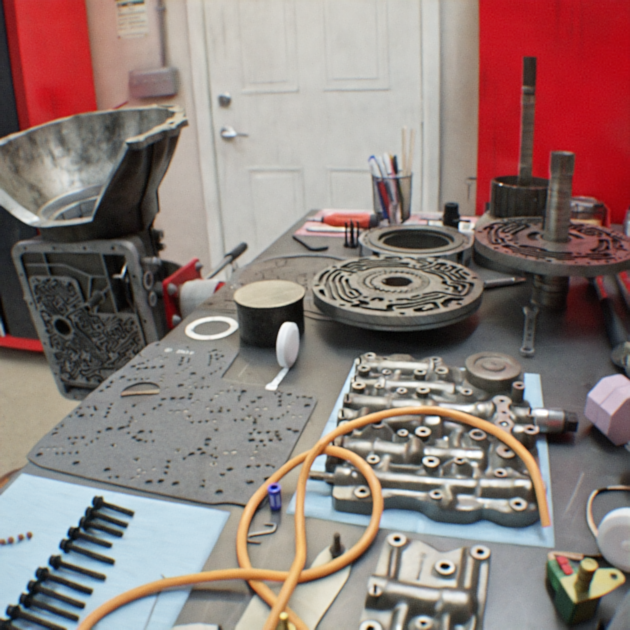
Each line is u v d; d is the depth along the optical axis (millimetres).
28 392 2481
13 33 2006
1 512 506
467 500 478
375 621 375
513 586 411
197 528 489
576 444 562
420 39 2069
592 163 1252
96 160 1409
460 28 2008
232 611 408
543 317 838
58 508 513
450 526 475
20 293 2521
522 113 959
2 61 2070
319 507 507
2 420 2277
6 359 2786
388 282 871
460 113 2140
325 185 2414
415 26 2053
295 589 422
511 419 568
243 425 626
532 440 521
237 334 837
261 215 2548
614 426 540
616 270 739
